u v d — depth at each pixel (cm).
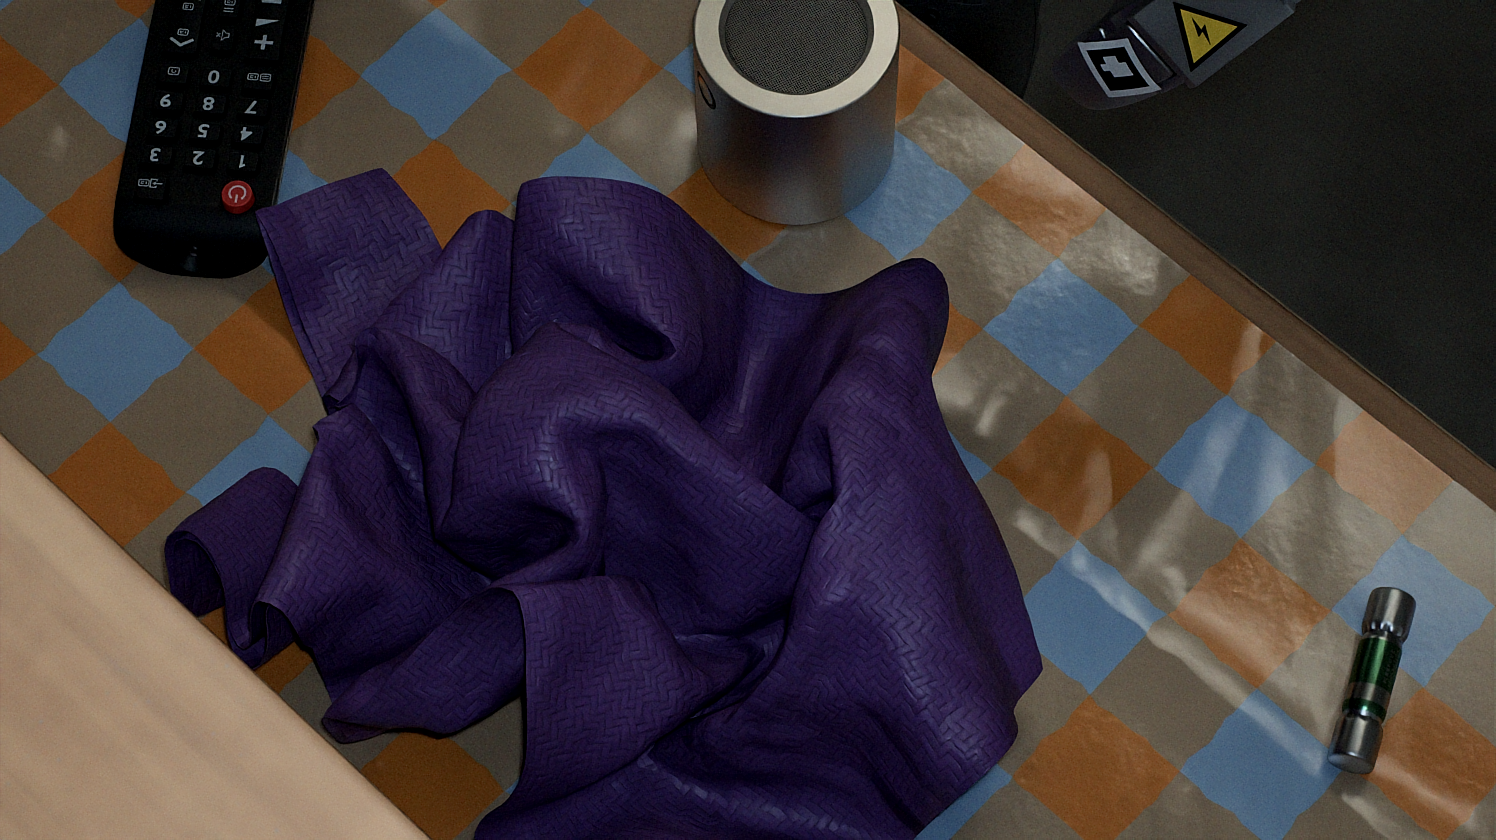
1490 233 199.5
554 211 91.9
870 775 88.7
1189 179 201.4
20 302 98.1
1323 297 197.7
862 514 85.9
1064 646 92.9
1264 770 91.2
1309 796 90.8
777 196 97.4
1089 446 95.7
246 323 97.7
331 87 101.3
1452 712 92.0
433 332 94.8
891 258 98.5
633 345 93.2
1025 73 136.4
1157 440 95.8
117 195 97.3
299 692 92.3
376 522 90.8
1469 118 203.1
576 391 86.8
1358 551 94.2
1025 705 92.2
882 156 98.1
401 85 101.3
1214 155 202.1
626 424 86.7
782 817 90.3
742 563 88.4
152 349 97.4
